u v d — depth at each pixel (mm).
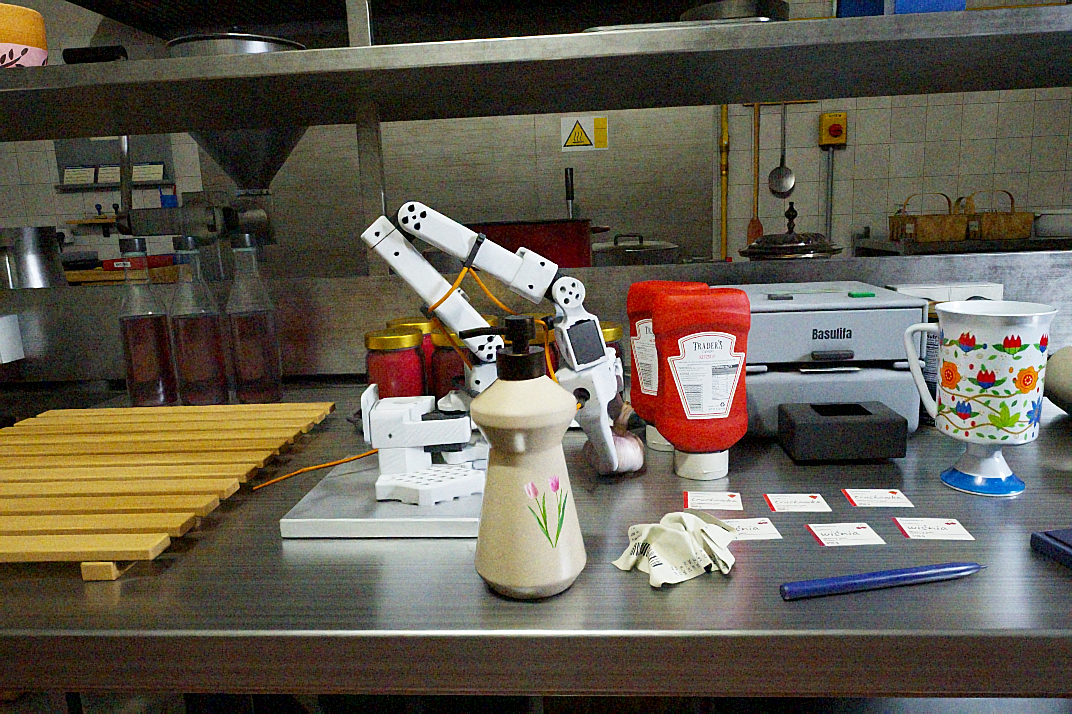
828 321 717
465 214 3457
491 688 441
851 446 673
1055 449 699
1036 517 555
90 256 3454
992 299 958
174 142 3488
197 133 1451
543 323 638
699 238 3406
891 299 719
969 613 432
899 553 508
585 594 472
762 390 734
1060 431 750
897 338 716
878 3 798
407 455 612
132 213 1351
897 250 2878
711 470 656
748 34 761
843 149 3294
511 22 3283
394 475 610
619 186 3386
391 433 607
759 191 3352
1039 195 3275
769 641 423
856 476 652
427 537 565
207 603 480
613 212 3410
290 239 3535
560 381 616
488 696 1405
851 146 3289
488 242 581
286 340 1076
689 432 648
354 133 3421
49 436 799
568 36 773
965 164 3271
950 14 745
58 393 1137
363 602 473
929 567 467
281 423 812
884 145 3279
